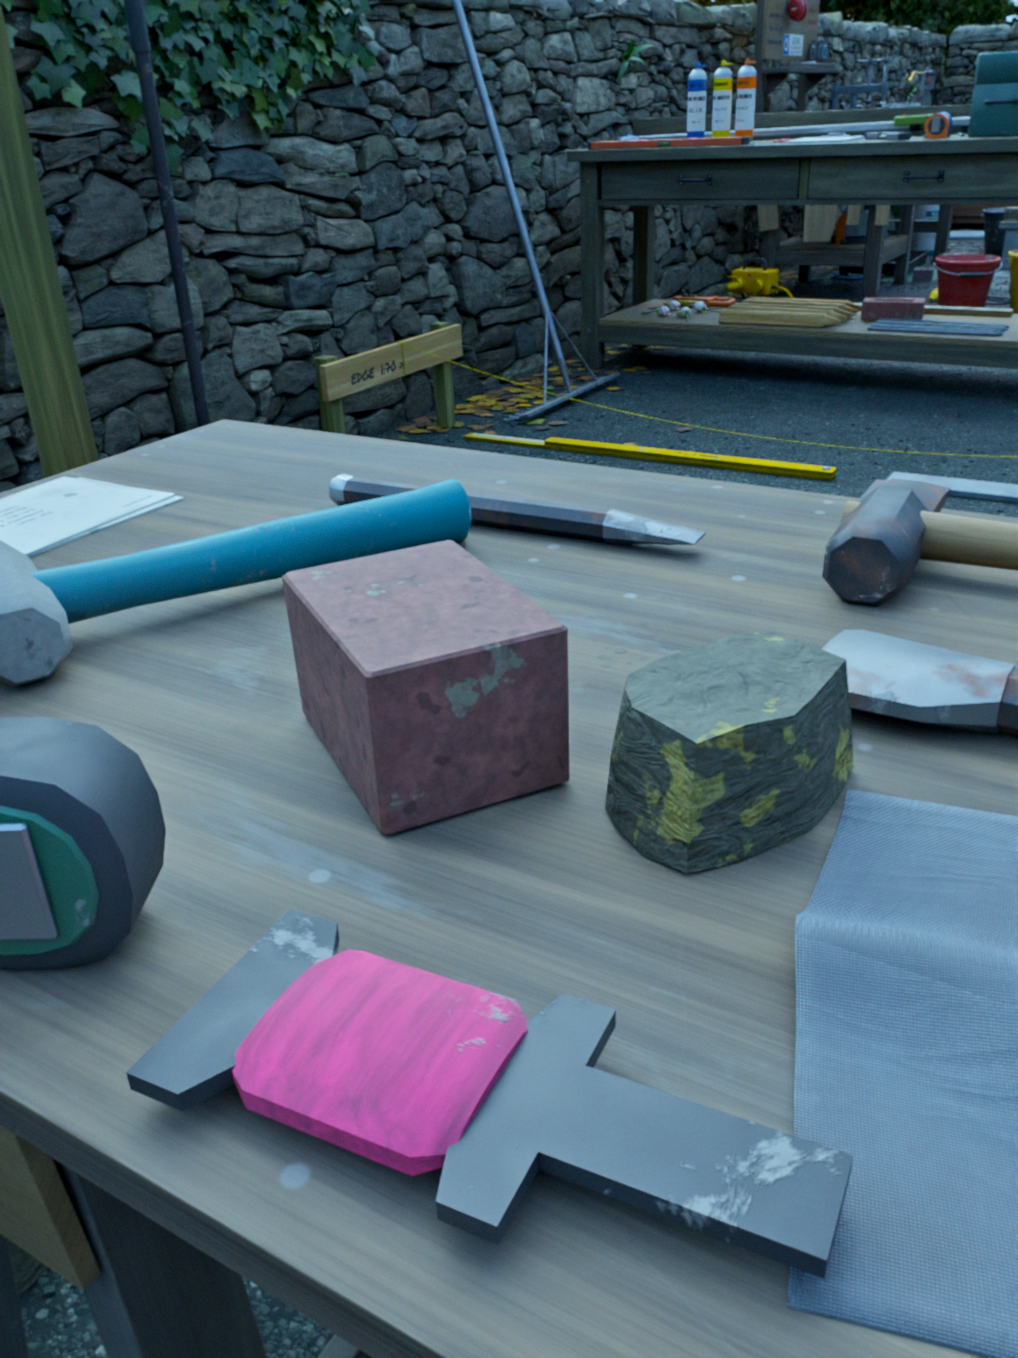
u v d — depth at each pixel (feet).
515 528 2.196
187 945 1.129
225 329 10.090
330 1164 0.885
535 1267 0.798
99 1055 1.000
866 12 98.720
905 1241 0.801
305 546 1.955
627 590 1.908
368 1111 0.854
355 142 11.306
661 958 1.081
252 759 1.455
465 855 1.246
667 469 10.561
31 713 1.598
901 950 0.991
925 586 1.866
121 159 9.006
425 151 12.319
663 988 1.044
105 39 8.529
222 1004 0.984
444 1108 0.849
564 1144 0.835
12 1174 1.721
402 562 1.474
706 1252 0.803
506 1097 0.877
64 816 1.009
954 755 1.388
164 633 1.831
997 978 0.953
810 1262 0.750
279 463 2.717
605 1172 0.811
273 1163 0.888
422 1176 0.871
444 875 1.215
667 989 1.043
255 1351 2.108
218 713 1.573
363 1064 0.882
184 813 1.347
